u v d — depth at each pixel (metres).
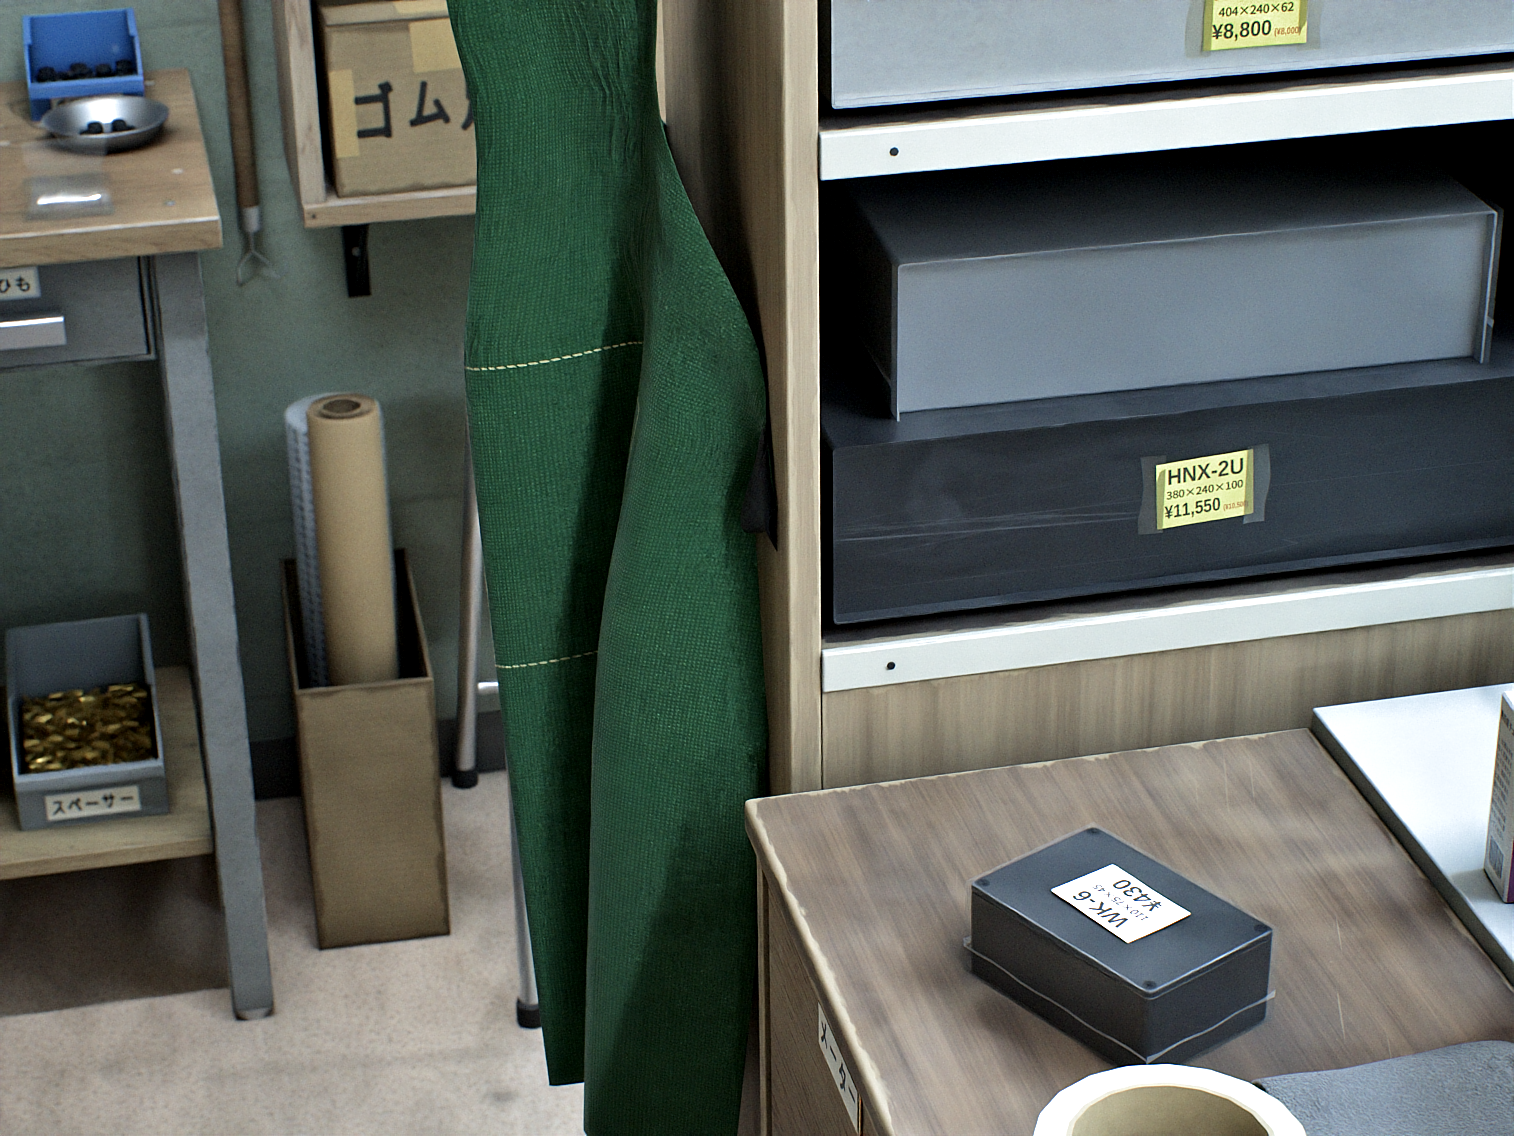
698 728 1.572
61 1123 2.907
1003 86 1.412
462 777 3.437
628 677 1.567
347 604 3.041
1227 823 1.463
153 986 3.107
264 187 3.128
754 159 1.440
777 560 1.491
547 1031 1.765
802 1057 1.453
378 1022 3.046
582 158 1.531
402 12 2.879
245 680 3.364
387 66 2.882
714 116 1.521
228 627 2.859
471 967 3.130
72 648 3.153
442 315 3.231
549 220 1.541
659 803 1.594
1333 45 1.440
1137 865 1.347
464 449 3.303
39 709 3.154
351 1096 2.938
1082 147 1.406
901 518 1.498
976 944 1.345
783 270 1.405
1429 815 1.448
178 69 3.036
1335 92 1.422
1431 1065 1.261
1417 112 1.436
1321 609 1.544
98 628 3.150
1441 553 1.581
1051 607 1.533
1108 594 1.545
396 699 3.050
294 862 3.313
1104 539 1.529
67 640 3.148
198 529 2.810
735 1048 1.650
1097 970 1.282
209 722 2.897
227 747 2.913
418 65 2.889
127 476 3.230
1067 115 1.397
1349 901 1.402
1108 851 1.357
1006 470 1.500
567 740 1.679
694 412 1.496
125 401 3.194
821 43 1.395
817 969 1.362
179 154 2.808
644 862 1.613
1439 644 1.572
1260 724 1.569
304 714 3.038
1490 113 1.445
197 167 2.776
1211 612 1.530
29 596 3.264
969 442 1.488
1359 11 1.436
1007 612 1.529
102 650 3.162
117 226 2.645
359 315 3.210
